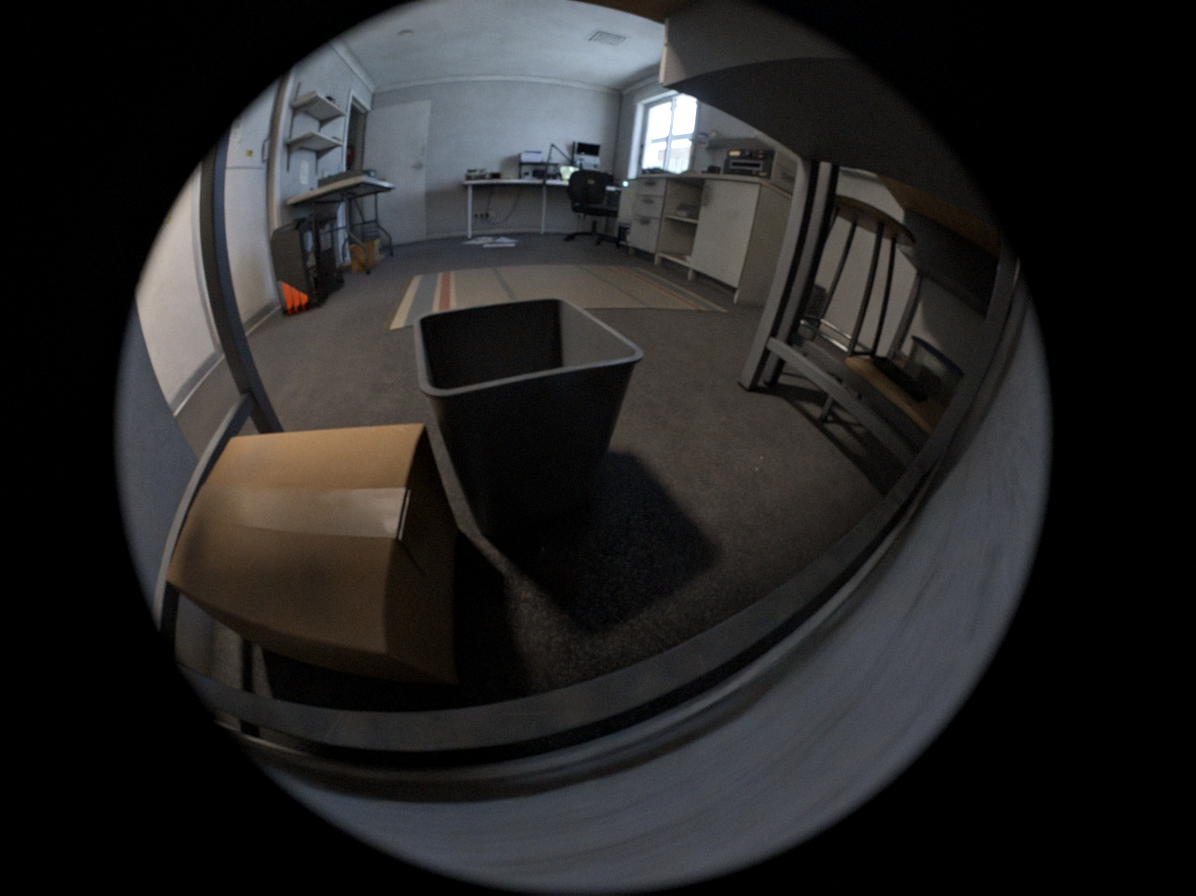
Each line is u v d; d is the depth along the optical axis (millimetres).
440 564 295
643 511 473
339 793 53
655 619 341
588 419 339
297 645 131
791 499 509
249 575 133
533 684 269
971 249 332
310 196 1091
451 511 384
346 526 194
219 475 189
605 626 332
